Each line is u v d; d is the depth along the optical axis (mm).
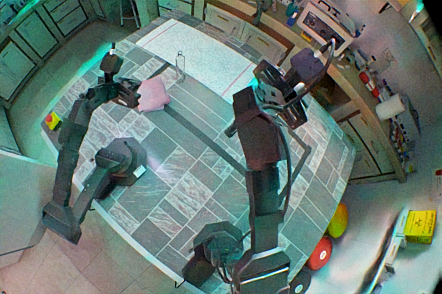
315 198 656
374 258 498
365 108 617
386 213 598
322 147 704
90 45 1732
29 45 1308
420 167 371
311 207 648
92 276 1222
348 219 994
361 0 335
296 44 735
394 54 382
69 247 1275
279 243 622
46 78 1656
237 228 633
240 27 969
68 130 322
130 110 742
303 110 255
